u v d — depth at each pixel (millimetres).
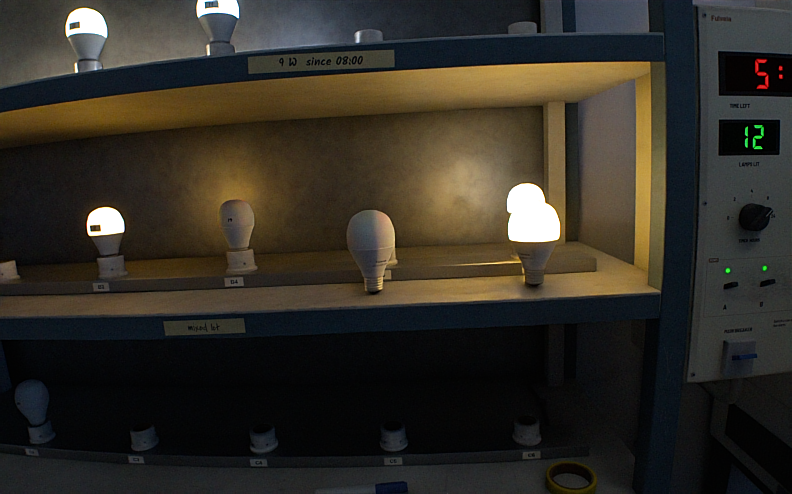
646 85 656
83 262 1038
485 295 593
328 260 901
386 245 594
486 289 622
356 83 629
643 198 693
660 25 518
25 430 824
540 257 593
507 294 592
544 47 519
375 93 716
